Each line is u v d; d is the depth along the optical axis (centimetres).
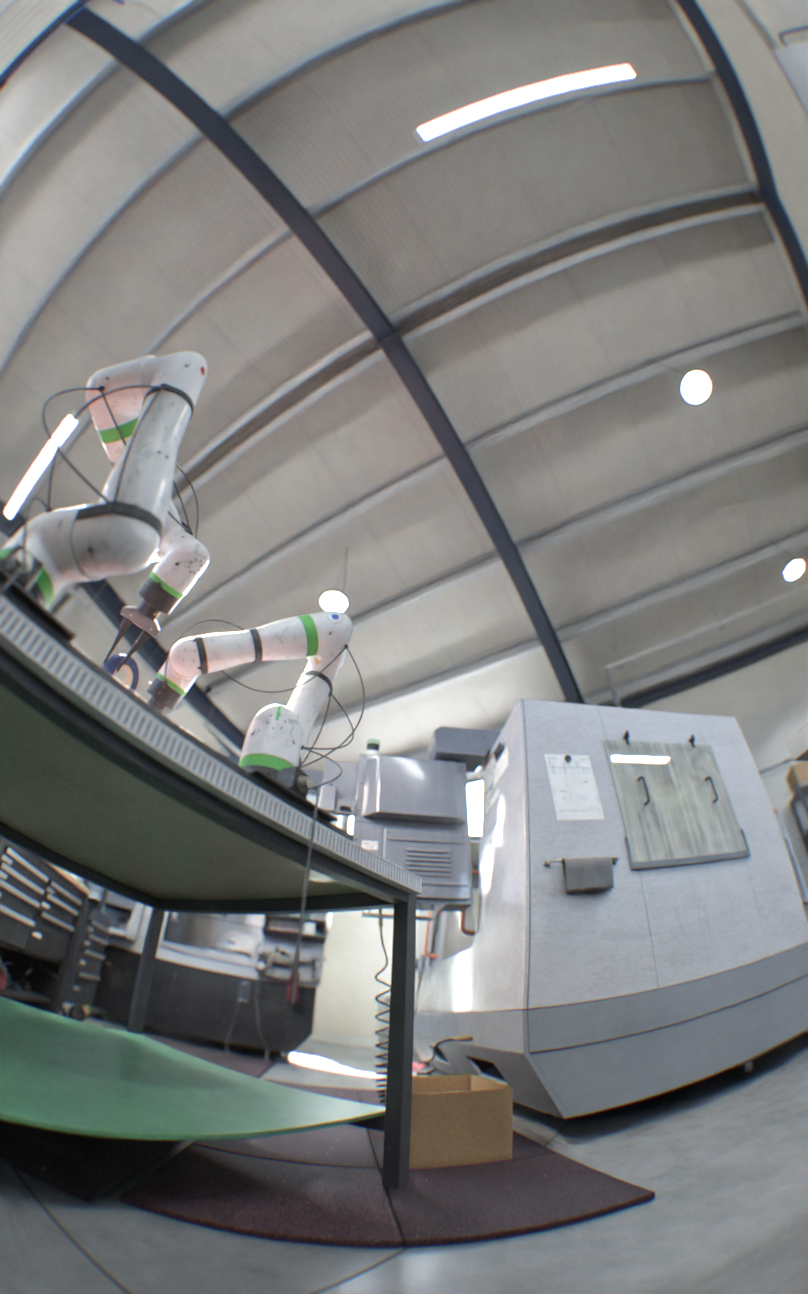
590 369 357.2
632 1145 67.0
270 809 78.6
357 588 537.3
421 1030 222.2
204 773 68.5
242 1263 22.3
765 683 452.4
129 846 109.8
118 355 341.4
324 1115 65.6
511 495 446.0
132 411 80.8
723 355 315.9
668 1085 88.5
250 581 550.6
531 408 390.2
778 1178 22.7
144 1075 67.3
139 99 138.9
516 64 144.5
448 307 343.9
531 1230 34.3
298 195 249.0
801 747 61.1
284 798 88.2
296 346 368.4
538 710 195.0
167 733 65.0
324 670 140.8
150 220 241.0
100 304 293.6
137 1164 45.1
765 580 443.9
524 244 292.1
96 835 107.1
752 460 351.9
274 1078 186.9
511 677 584.4
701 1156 46.2
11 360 307.9
